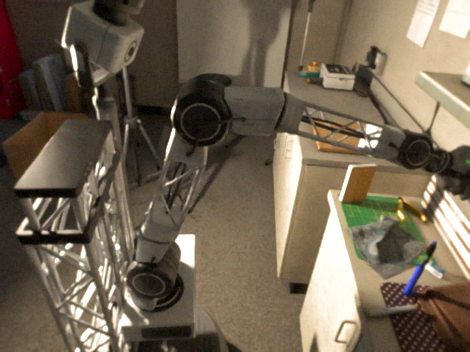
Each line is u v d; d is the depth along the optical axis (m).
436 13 1.417
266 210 2.392
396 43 1.796
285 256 1.658
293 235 1.573
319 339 1.200
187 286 1.023
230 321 1.658
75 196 0.613
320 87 2.060
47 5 3.093
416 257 0.910
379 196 1.138
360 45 2.411
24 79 3.222
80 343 0.888
